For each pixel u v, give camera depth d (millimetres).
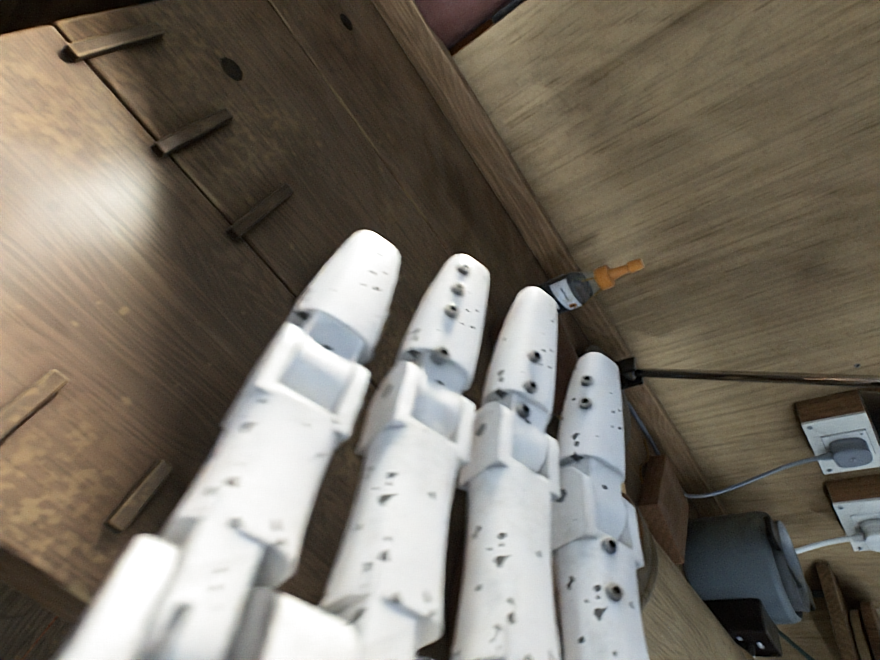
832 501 810
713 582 753
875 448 721
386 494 70
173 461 256
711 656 368
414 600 61
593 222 687
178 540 56
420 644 65
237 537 53
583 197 670
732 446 850
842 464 722
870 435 711
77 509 219
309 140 418
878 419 416
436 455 78
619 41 557
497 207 673
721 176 609
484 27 627
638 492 739
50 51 274
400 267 460
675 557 710
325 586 300
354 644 53
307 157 410
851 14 492
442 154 598
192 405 273
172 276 287
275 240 355
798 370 733
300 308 81
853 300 653
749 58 534
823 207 599
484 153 650
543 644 68
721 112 570
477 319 102
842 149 559
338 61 489
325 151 430
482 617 69
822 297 662
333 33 498
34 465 213
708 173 611
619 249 699
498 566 74
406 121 556
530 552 78
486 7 569
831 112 542
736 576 737
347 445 346
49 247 243
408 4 573
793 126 559
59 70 275
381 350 404
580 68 583
